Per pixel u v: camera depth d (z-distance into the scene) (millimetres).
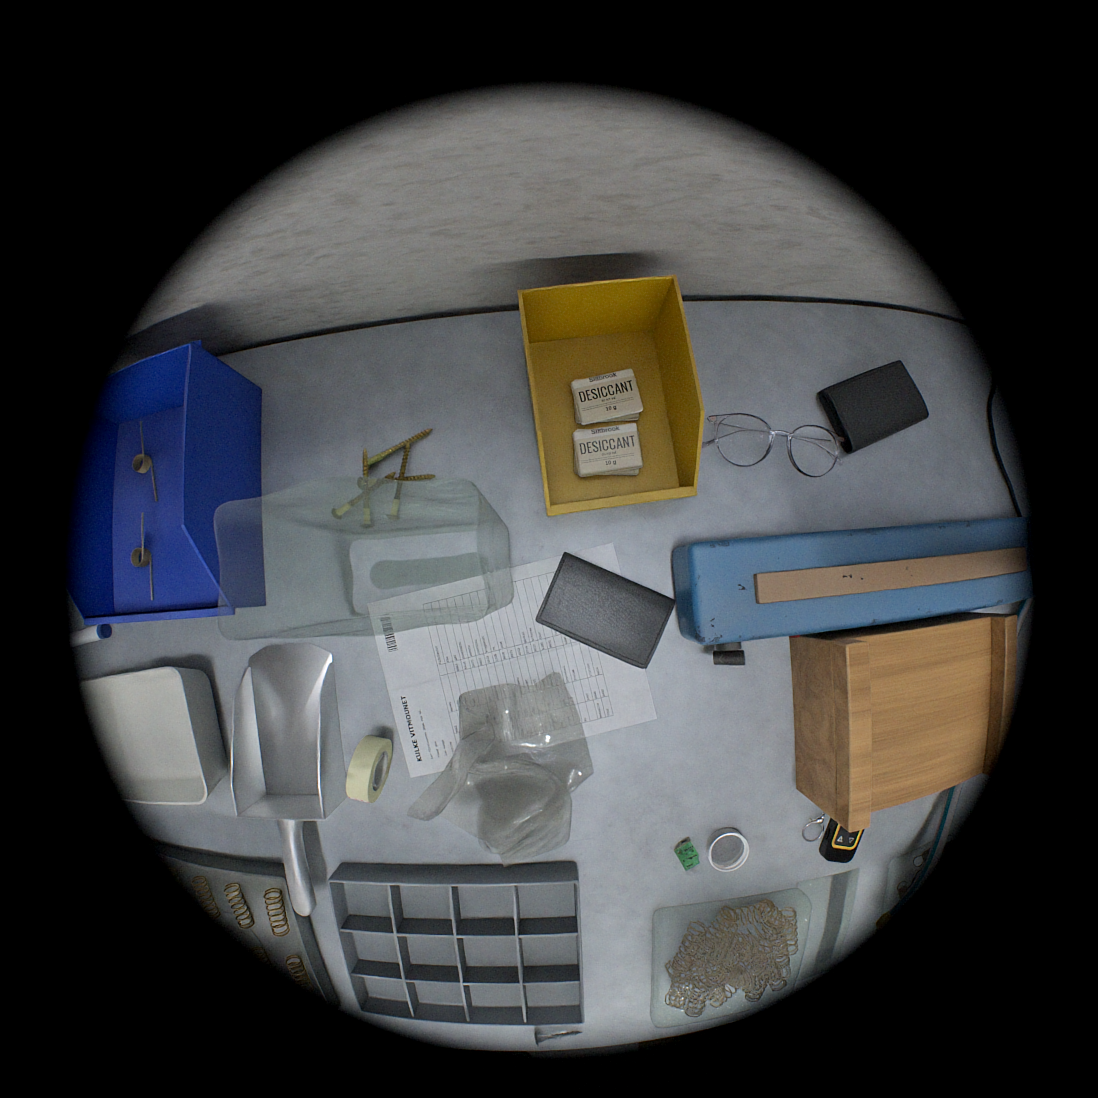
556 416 393
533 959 374
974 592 332
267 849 381
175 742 381
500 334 400
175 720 382
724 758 386
